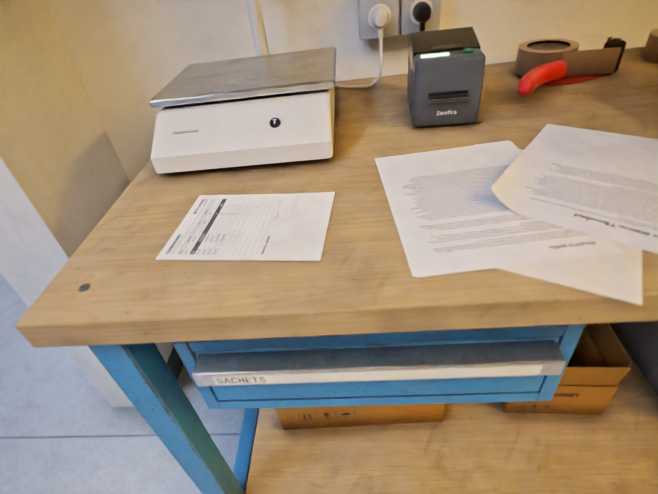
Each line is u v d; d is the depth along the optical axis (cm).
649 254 40.1
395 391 54.1
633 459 86.0
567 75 79.5
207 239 51.3
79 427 129.9
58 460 122.0
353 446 95.3
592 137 60.2
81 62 98.5
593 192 49.1
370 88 90.4
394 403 56.0
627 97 70.0
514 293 38.3
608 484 83.0
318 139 61.5
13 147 79.5
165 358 133.2
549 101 72.7
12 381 147.9
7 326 171.6
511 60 94.3
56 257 92.3
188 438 65.0
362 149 66.5
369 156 64.3
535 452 89.5
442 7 88.1
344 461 92.8
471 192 52.4
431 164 59.7
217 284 44.4
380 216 50.9
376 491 87.1
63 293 46.4
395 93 85.8
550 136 62.1
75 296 45.7
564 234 43.8
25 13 84.8
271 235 50.4
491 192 51.8
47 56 90.2
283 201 56.4
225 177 64.5
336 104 84.9
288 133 62.5
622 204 46.6
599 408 92.3
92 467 119.0
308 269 44.6
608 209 46.2
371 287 41.2
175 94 67.9
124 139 110.9
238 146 62.8
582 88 75.6
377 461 92.0
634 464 85.3
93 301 44.6
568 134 61.9
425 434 95.5
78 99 99.4
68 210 93.4
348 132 72.7
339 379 47.5
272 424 102.0
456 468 88.8
